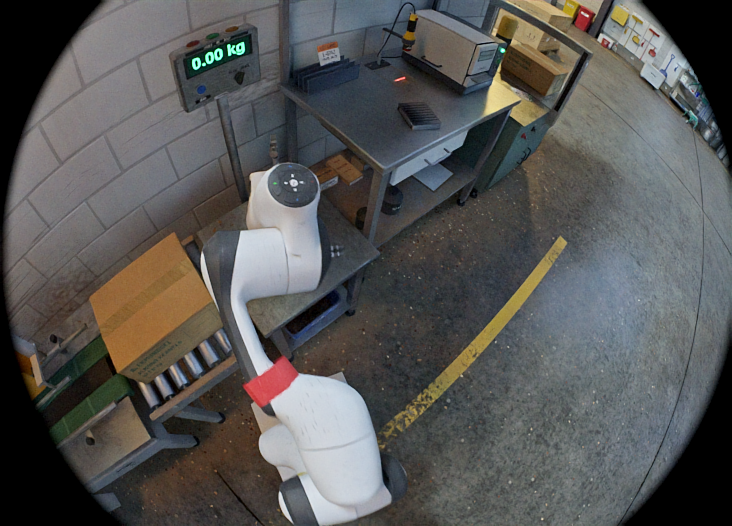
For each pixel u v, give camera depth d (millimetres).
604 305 1947
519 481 1330
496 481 1332
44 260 849
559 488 1297
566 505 1233
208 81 762
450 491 1299
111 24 543
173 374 884
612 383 1651
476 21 1764
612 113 3675
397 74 1358
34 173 629
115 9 514
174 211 1349
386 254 1931
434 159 1278
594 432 1478
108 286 798
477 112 1284
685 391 1621
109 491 962
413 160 1155
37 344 982
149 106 892
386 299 1792
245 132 1345
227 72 785
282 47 1073
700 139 5177
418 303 1802
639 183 2843
